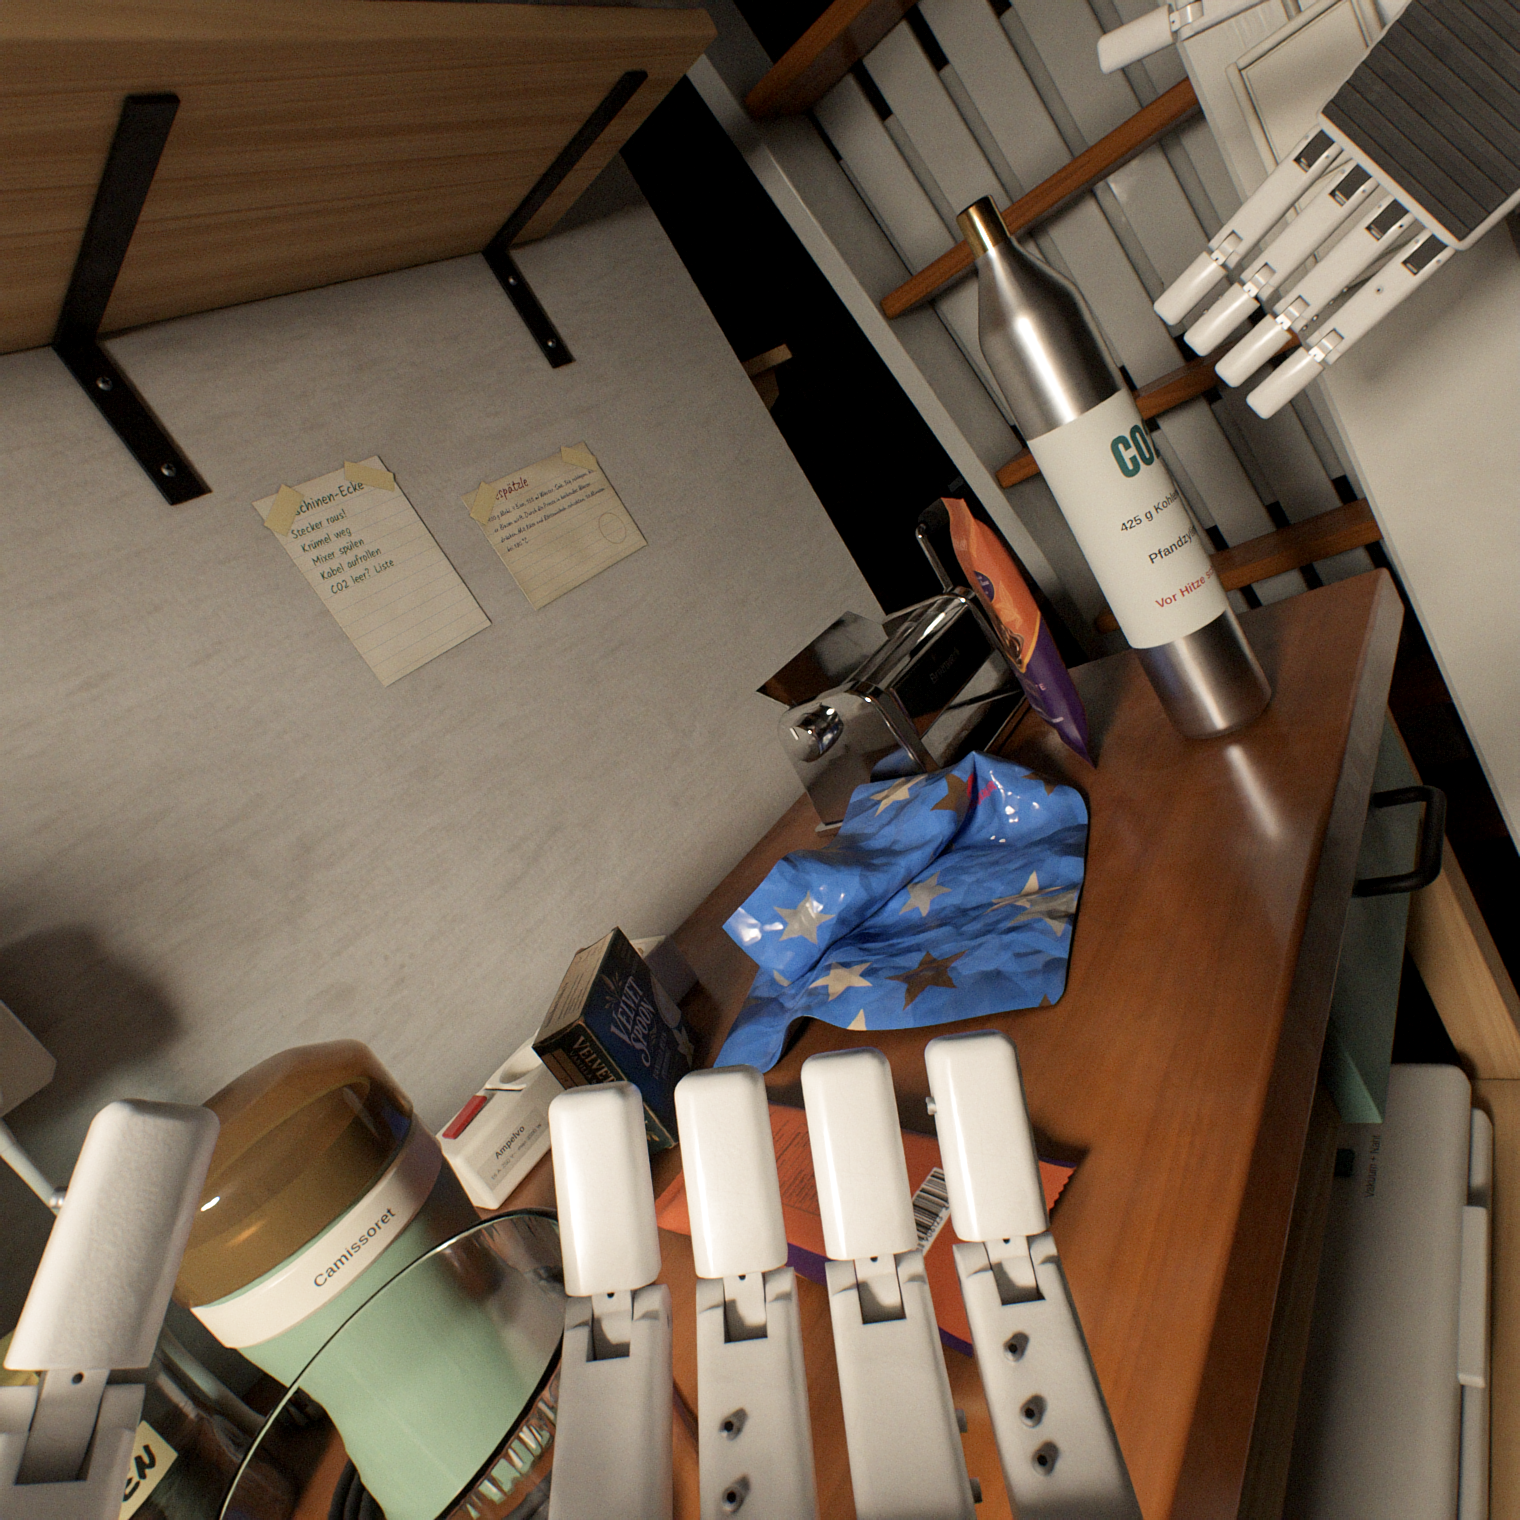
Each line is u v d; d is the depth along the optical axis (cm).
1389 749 64.5
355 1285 33.6
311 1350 33.5
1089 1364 13.1
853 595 107.9
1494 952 74.7
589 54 63.0
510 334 83.3
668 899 80.7
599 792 78.5
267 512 65.3
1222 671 56.2
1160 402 110.3
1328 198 38.6
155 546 60.1
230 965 57.5
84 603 56.8
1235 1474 26.9
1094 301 116.5
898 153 113.9
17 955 50.9
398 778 67.3
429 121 59.5
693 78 105.4
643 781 81.8
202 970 56.5
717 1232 14.4
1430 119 34.7
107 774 55.5
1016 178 110.8
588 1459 12.9
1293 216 58.6
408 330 76.4
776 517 101.9
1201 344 43.1
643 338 94.5
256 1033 57.6
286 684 63.6
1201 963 41.3
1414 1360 56.1
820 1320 35.5
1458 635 68.7
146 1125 12.0
